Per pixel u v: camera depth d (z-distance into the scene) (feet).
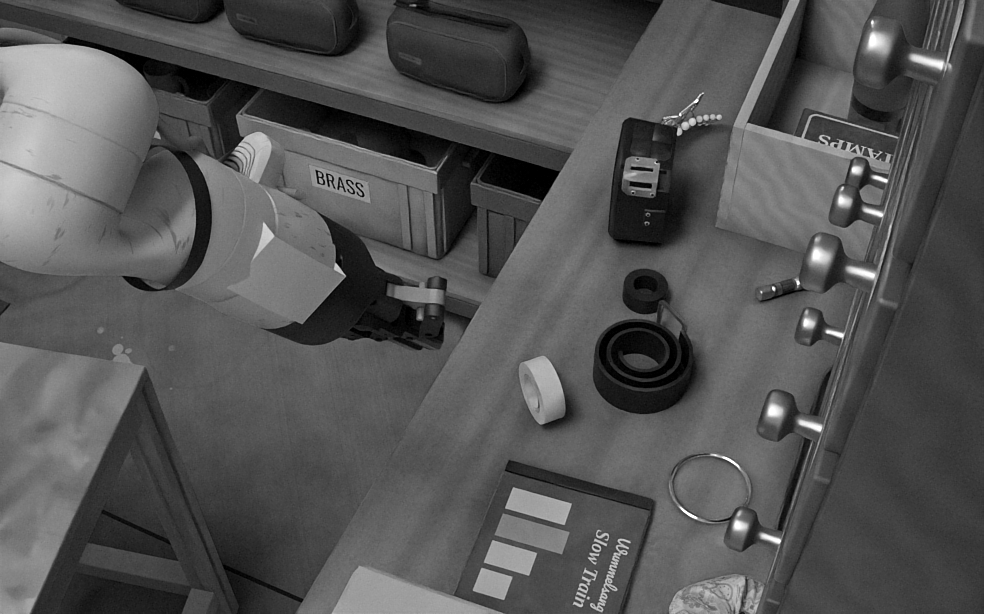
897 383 0.975
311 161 6.570
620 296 3.527
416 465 3.109
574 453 3.136
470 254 6.775
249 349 6.796
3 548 3.631
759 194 3.559
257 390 6.589
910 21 3.604
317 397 6.557
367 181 6.491
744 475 3.070
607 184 3.871
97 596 5.681
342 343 6.829
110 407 4.030
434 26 5.459
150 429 4.269
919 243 0.913
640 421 3.208
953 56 0.824
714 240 3.692
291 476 6.193
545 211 3.782
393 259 6.748
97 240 1.620
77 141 1.565
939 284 0.879
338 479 6.181
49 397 4.058
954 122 0.821
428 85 5.737
